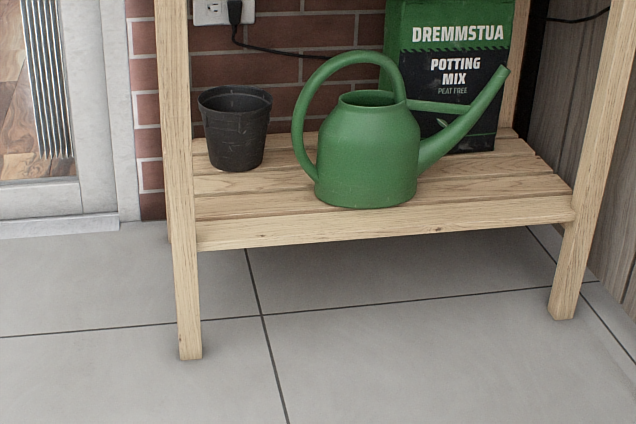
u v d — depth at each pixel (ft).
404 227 4.135
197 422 3.872
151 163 5.266
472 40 4.514
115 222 5.425
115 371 4.168
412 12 4.370
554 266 5.141
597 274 4.668
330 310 4.684
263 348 4.372
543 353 4.383
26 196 5.341
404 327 4.562
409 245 5.316
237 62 5.025
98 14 4.817
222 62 5.006
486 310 4.717
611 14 3.788
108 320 4.537
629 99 4.193
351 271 5.036
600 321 4.643
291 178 4.559
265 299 4.759
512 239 5.416
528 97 5.379
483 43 4.538
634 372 4.250
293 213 4.263
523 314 4.690
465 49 4.532
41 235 5.293
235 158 4.544
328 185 4.244
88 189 5.406
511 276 5.031
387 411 3.974
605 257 4.566
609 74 3.863
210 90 4.655
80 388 4.044
